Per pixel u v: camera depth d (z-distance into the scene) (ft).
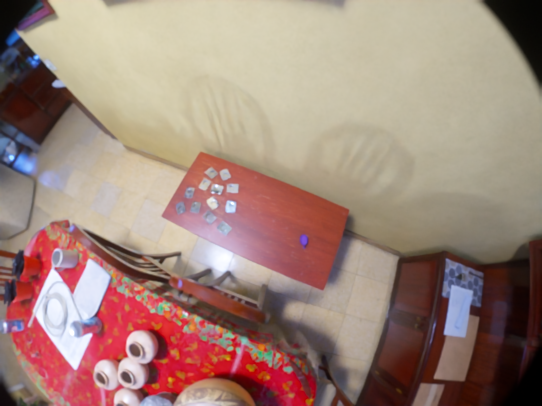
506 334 1.694
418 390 2.063
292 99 1.780
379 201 2.778
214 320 2.031
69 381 1.581
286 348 1.961
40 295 1.942
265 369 1.756
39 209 5.082
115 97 2.840
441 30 0.651
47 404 2.954
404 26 0.758
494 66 0.603
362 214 3.439
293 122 2.090
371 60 1.082
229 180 3.304
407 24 0.737
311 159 2.614
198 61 1.681
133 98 2.716
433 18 0.620
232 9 1.072
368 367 3.688
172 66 1.835
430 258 3.182
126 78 2.240
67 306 1.925
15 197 4.317
